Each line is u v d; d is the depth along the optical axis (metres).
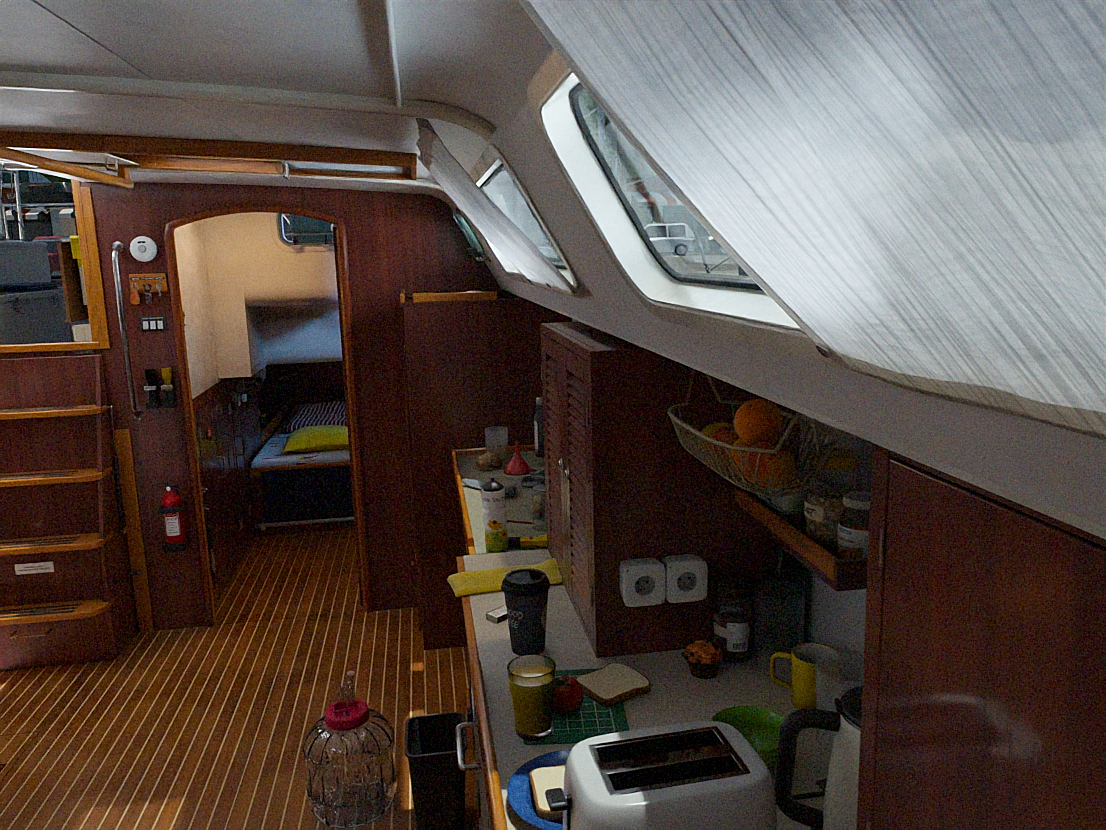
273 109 1.654
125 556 3.845
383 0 0.898
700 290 1.061
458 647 3.700
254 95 1.437
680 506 1.635
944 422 0.586
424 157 2.032
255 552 4.965
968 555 0.706
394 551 4.066
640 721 1.440
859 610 1.463
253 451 5.374
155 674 3.535
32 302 5.430
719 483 1.639
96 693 3.393
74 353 3.672
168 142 2.155
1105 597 0.564
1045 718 0.627
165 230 3.642
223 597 4.319
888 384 0.633
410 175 2.684
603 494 1.606
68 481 3.563
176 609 3.951
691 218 2.226
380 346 3.884
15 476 3.590
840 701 1.077
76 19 1.039
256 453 5.465
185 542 3.823
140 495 3.833
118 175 2.619
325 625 3.958
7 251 6.192
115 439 3.762
